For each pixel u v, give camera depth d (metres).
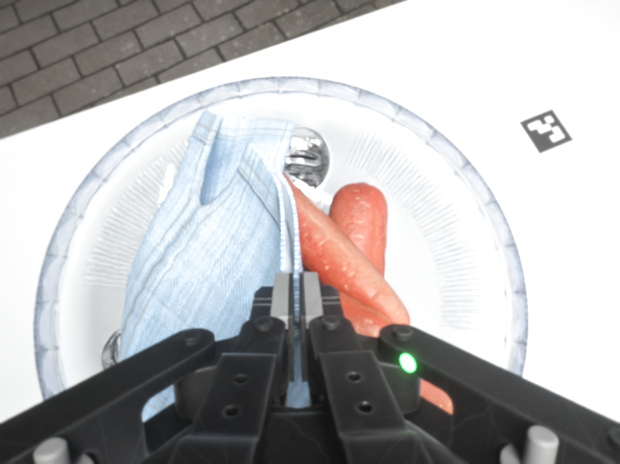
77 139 0.357
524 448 0.076
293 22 1.267
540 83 0.363
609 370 0.294
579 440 0.073
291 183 0.261
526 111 0.356
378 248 0.258
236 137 0.284
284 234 0.176
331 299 0.140
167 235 0.244
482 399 0.085
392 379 0.105
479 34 0.380
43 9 1.303
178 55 1.241
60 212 0.338
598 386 0.291
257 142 0.274
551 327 0.303
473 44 0.377
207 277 0.229
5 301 0.318
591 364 0.295
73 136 0.358
